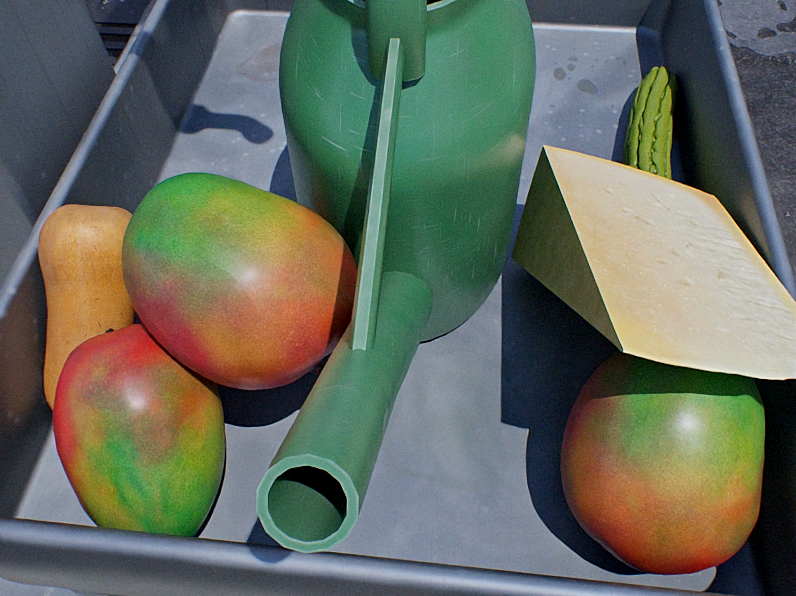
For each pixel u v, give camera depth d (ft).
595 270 1.137
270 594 1.100
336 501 0.529
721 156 1.576
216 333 1.033
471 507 1.321
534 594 0.957
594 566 1.254
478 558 1.266
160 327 1.069
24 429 1.339
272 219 1.073
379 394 0.636
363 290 0.776
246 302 1.021
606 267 1.154
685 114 1.856
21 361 1.313
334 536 0.466
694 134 1.772
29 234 1.367
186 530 1.153
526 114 1.269
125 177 1.665
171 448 1.108
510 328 1.554
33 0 1.406
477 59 1.126
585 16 2.175
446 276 1.362
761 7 4.787
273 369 1.071
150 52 1.744
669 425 1.071
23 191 1.422
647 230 1.299
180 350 1.078
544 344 1.528
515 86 1.199
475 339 1.539
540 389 1.464
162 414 1.099
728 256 1.280
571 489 1.167
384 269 1.316
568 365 1.496
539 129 1.935
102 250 1.275
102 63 1.689
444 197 1.181
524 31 1.251
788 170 3.882
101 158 1.547
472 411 1.437
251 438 1.412
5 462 1.288
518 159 1.341
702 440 1.059
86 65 1.619
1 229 1.495
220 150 1.910
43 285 1.365
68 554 1.027
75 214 1.276
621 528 1.101
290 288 1.044
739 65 4.433
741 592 1.224
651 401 1.095
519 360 1.506
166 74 1.847
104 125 1.553
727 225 1.394
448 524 1.303
